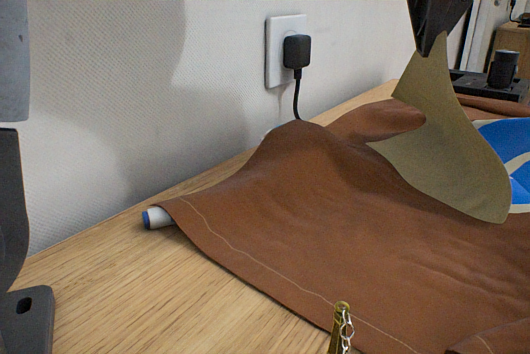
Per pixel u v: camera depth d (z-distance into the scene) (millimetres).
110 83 336
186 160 434
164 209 319
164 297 257
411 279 272
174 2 369
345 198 368
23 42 109
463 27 1427
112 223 333
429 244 308
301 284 267
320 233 318
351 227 325
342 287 265
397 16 854
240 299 257
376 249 301
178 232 323
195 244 299
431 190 383
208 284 269
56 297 255
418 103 470
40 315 227
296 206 352
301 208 351
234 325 237
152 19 354
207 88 433
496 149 441
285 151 389
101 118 337
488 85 626
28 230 126
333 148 404
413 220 336
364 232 319
